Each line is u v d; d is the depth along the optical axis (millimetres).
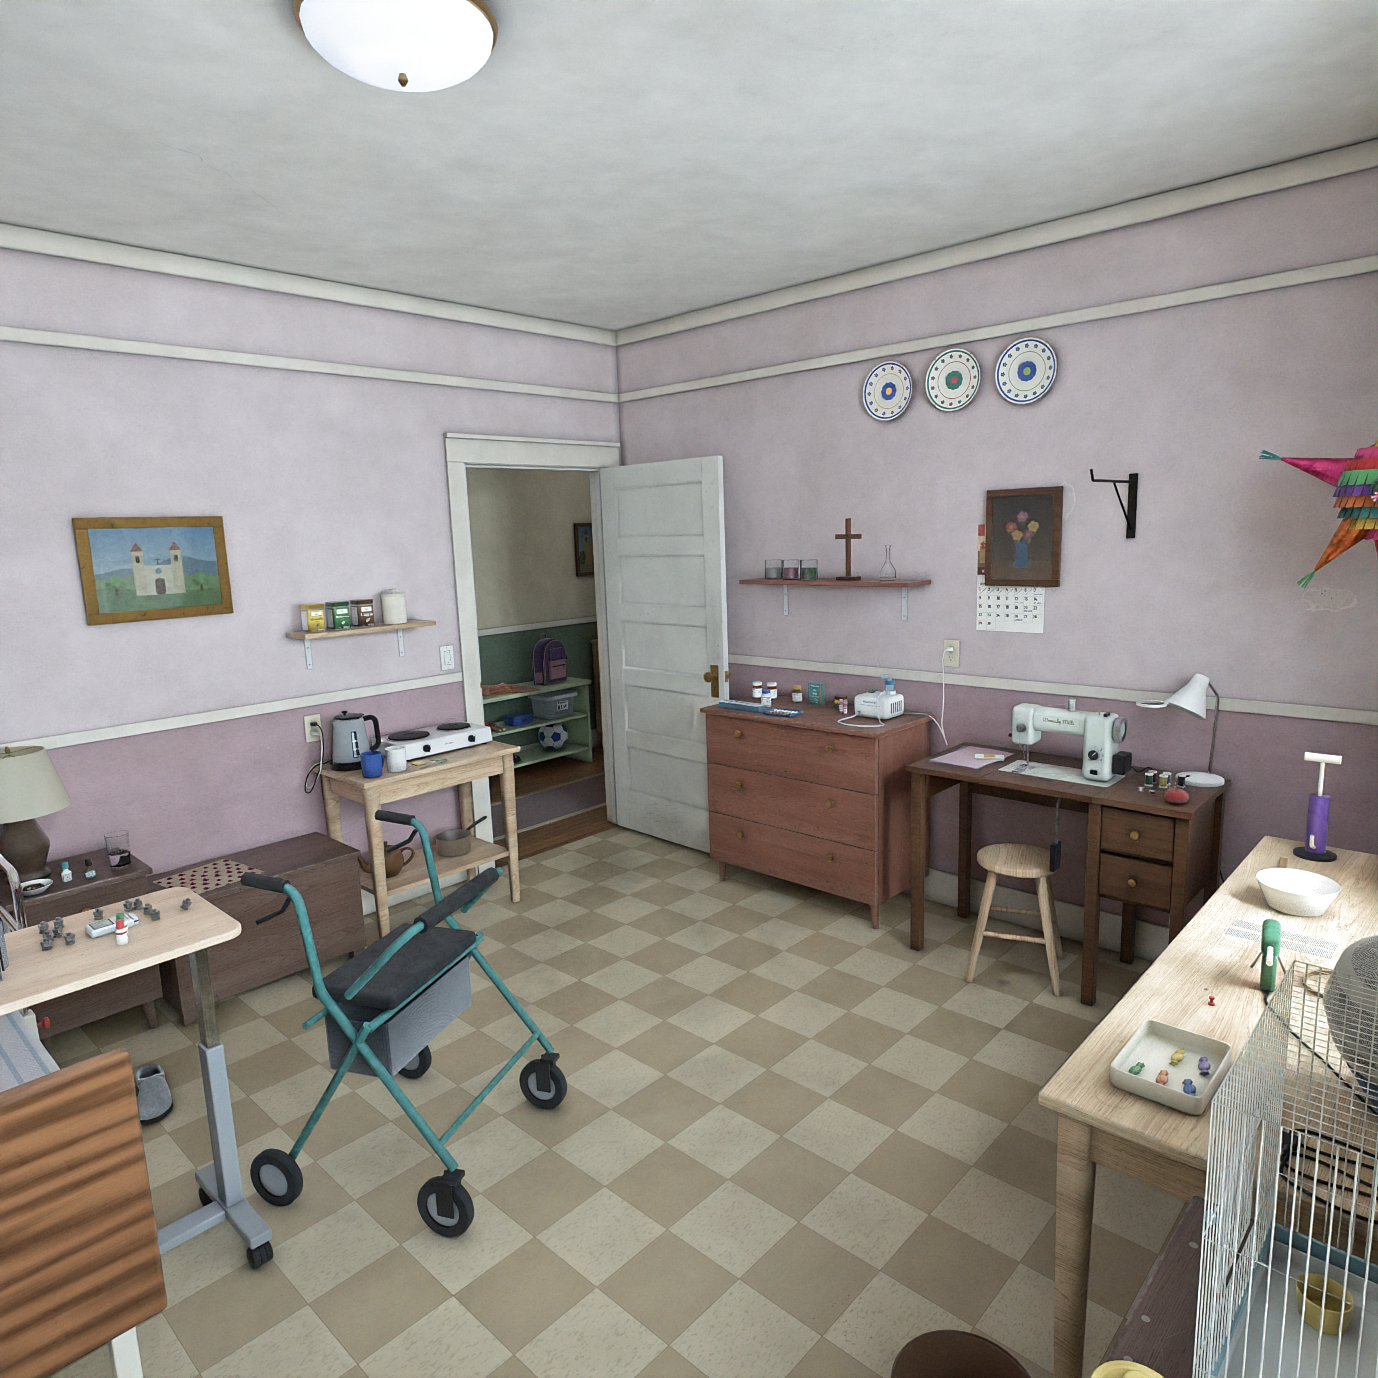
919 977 3440
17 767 2959
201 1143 2628
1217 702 3154
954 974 3454
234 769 3716
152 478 3404
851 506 4121
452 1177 2206
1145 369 3224
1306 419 2929
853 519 4124
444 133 2447
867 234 3428
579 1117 2686
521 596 6649
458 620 4407
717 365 4523
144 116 2292
